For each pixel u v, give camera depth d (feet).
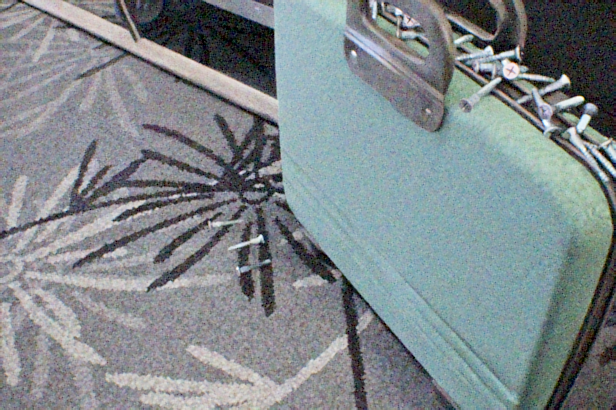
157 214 2.902
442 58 1.537
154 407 2.232
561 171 1.402
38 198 2.991
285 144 2.569
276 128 3.328
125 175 3.093
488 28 2.426
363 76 1.868
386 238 2.134
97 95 3.572
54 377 2.321
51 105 3.515
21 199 2.989
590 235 1.386
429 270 1.973
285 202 2.941
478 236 1.694
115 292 2.593
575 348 1.648
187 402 2.244
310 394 2.258
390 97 1.788
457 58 1.645
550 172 1.413
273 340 2.419
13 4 4.370
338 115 2.107
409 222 1.970
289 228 2.825
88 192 3.014
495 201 1.582
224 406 2.231
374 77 1.820
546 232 1.465
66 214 2.913
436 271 1.940
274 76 3.668
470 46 1.722
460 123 1.588
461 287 1.854
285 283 2.610
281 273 2.647
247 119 3.387
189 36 4.004
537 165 1.433
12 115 3.458
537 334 1.629
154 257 2.721
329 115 2.161
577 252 1.418
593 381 2.268
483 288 1.761
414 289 2.119
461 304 1.887
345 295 2.562
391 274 2.198
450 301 1.933
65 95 3.580
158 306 2.540
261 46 3.901
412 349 2.269
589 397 2.225
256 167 3.115
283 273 2.647
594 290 1.504
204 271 2.662
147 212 2.912
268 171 3.093
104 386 2.293
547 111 1.441
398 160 1.895
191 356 2.376
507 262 1.629
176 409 2.226
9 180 3.085
